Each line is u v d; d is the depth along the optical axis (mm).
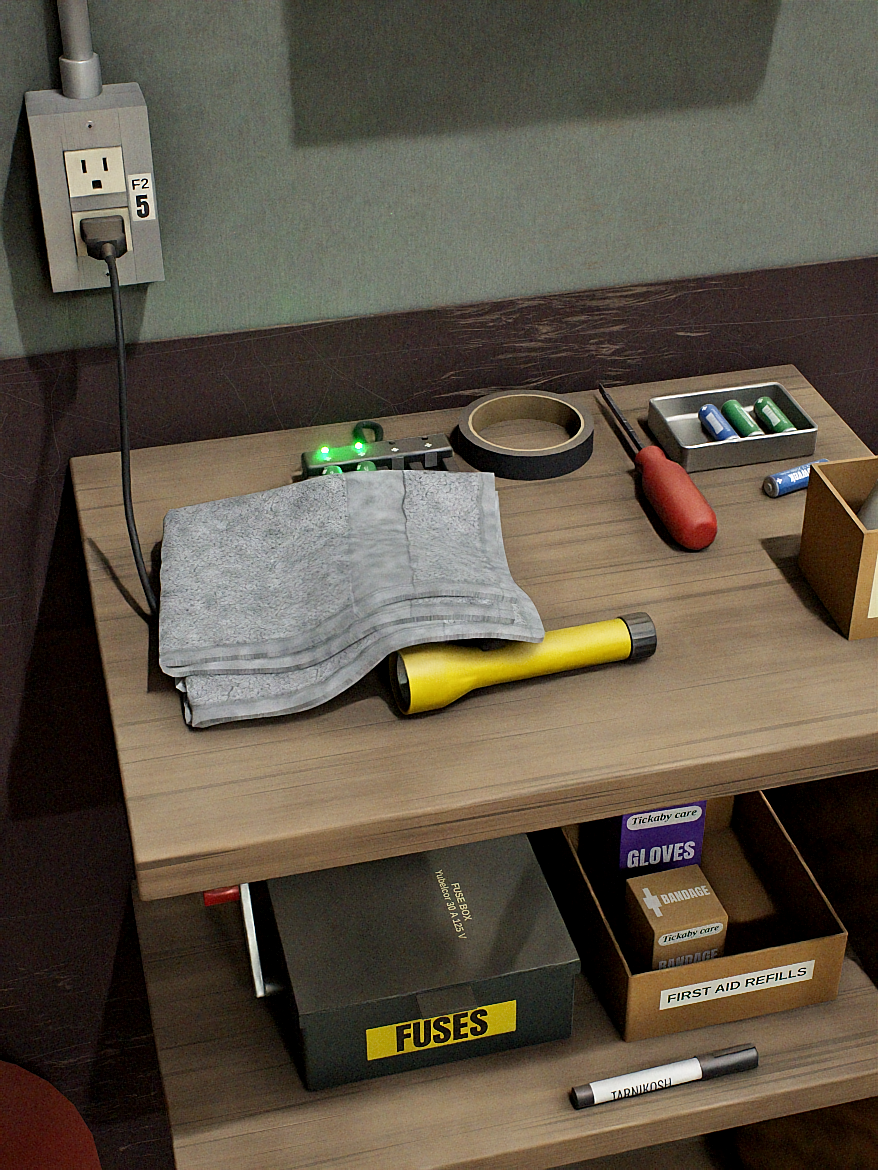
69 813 1409
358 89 1147
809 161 1257
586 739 981
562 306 1267
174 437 1248
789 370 1335
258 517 1097
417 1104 1273
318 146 1161
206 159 1147
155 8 1087
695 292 1288
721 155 1238
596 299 1271
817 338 1337
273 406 1254
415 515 1094
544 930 1296
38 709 1346
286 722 995
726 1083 1286
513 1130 1254
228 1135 1252
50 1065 1557
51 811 1403
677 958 1318
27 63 1086
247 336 1219
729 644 1052
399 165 1182
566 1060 1305
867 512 1054
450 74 1157
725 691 1015
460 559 1031
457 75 1158
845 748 986
